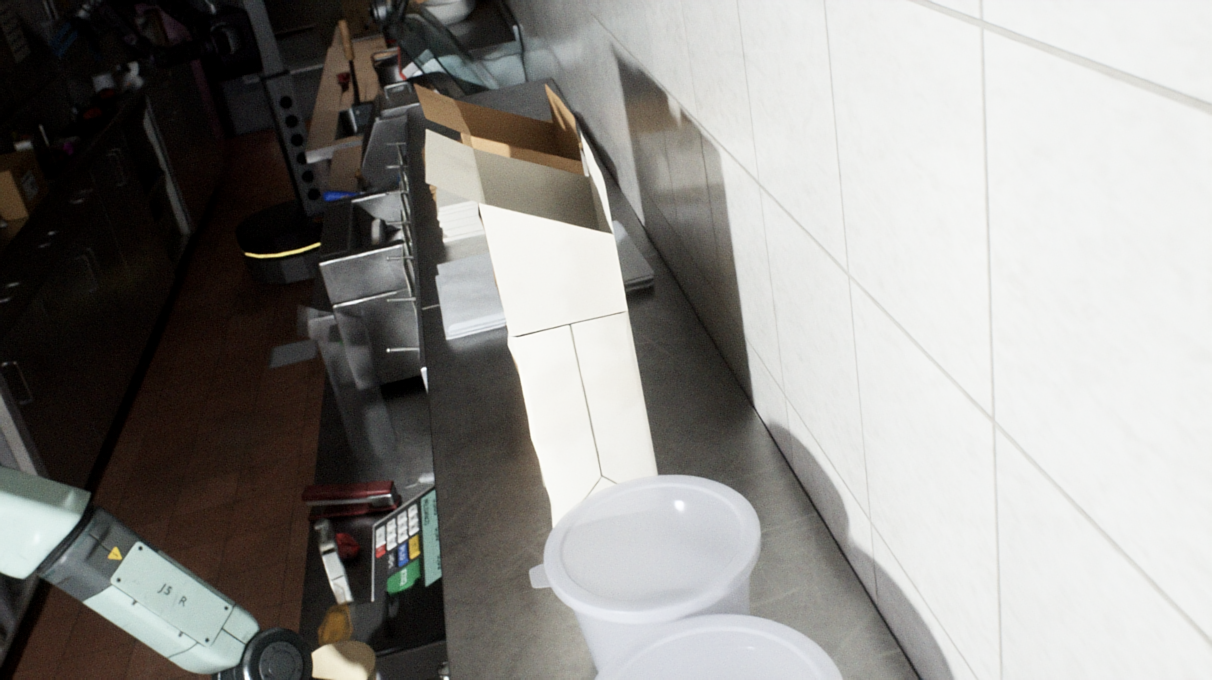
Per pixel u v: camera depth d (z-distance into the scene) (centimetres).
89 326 409.2
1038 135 34.7
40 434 347.2
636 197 125.3
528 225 68.2
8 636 303.3
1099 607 38.1
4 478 97.0
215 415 424.5
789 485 77.6
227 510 363.5
